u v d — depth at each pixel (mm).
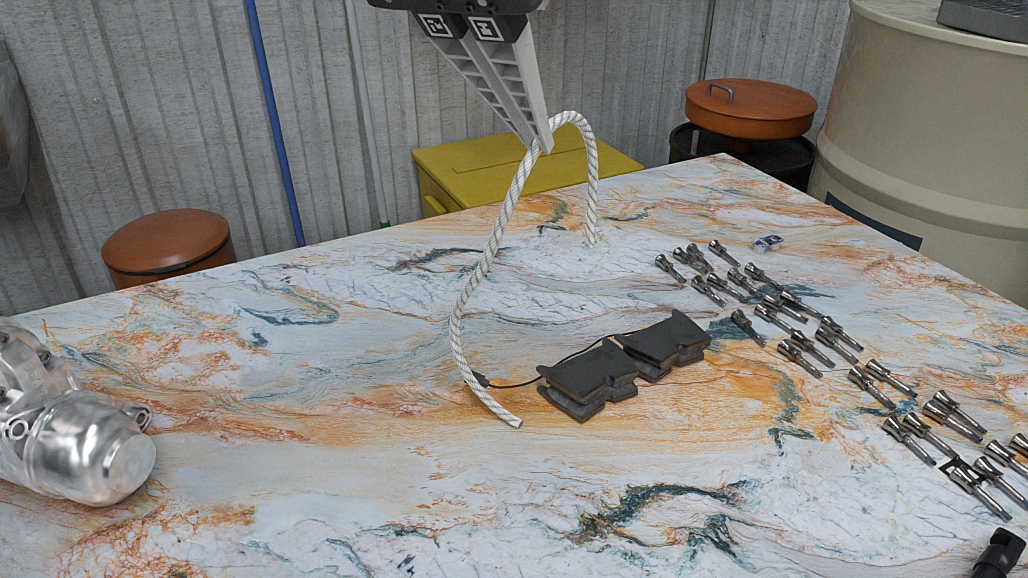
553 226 970
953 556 511
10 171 1307
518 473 588
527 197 1050
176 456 601
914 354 723
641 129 2531
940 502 555
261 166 1937
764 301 796
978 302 808
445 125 2148
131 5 1581
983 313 788
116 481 516
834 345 726
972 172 1071
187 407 655
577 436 625
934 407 633
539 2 350
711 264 882
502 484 577
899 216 1181
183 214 1707
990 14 1041
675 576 502
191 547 521
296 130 1926
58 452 500
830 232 957
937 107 1066
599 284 842
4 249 1715
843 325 769
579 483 578
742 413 649
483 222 980
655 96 2475
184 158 1825
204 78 1748
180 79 1715
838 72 1292
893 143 1148
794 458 600
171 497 562
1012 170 1041
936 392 651
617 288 834
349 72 1914
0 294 1758
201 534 531
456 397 669
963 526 534
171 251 1568
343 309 796
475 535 534
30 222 1715
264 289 832
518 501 562
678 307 800
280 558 514
